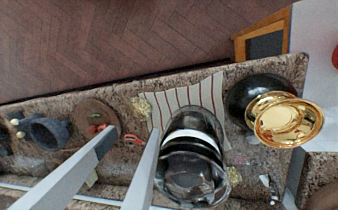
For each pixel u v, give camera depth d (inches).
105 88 22.22
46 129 27.01
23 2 57.35
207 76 17.05
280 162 19.14
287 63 14.41
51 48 63.04
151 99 20.45
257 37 34.00
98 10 50.69
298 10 15.79
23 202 2.23
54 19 56.78
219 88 17.21
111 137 4.51
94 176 31.80
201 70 17.37
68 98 24.94
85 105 23.66
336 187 16.93
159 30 48.01
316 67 17.44
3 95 87.30
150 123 22.30
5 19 63.22
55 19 56.67
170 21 46.00
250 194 22.87
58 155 33.80
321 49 16.62
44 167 37.66
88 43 57.14
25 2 57.11
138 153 25.97
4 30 65.96
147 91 20.11
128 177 29.89
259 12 39.21
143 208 2.17
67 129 28.69
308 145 19.83
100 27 53.07
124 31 51.30
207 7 41.87
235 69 15.93
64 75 67.50
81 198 31.84
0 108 32.23
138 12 47.44
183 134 11.79
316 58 17.08
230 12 40.91
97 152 3.77
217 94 17.58
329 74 17.38
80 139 28.91
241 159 20.48
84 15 52.82
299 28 16.38
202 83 17.52
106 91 22.07
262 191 21.97
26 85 77.75
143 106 19.66
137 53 53.40
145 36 50.05
